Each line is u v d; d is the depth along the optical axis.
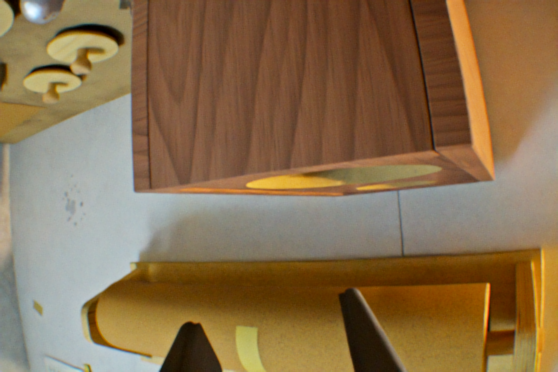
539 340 0.286
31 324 0.868
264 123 0.182
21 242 0.880
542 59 0.363
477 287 0.318
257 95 0.184
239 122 0.189
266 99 0.182
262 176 0.191
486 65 0.396
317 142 0.169
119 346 0.514
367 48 0.158
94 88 0.615
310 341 0.356
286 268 0.495
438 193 0.426
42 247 0.823
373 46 0.157
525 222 0.377
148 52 0.222
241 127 0.188
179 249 0.609
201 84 0.201
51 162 0.802
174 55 0.211
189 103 0.205
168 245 0.621
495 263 0.375
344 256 0.480
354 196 0.474
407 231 0.443
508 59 0.383
